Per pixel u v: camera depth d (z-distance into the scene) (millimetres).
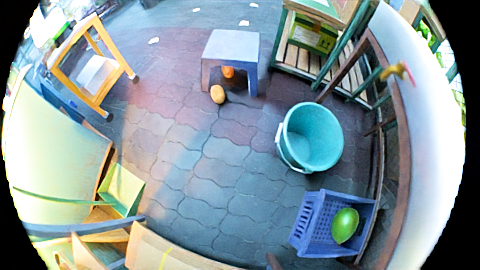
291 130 773
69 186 367
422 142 89
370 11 699
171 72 944
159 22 1252
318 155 652
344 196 476
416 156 99
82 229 196
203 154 746
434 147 56
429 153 67
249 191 683
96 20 360
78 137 432
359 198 465
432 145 62
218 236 598
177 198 662
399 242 59
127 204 625
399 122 163
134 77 867
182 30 1146
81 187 457
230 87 891
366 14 794
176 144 763
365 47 330
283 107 846
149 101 860
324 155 598
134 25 1301
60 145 318
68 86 385
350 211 495
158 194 664
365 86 648
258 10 1307
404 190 108
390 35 163
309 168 478
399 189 122
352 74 852
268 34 1113
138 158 728
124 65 728
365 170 698
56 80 1118
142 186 650
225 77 920
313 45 840
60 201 209
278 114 829
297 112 605
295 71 841
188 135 781
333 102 871
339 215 523
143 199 648
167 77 928
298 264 519
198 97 866
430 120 71
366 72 1028
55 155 286
